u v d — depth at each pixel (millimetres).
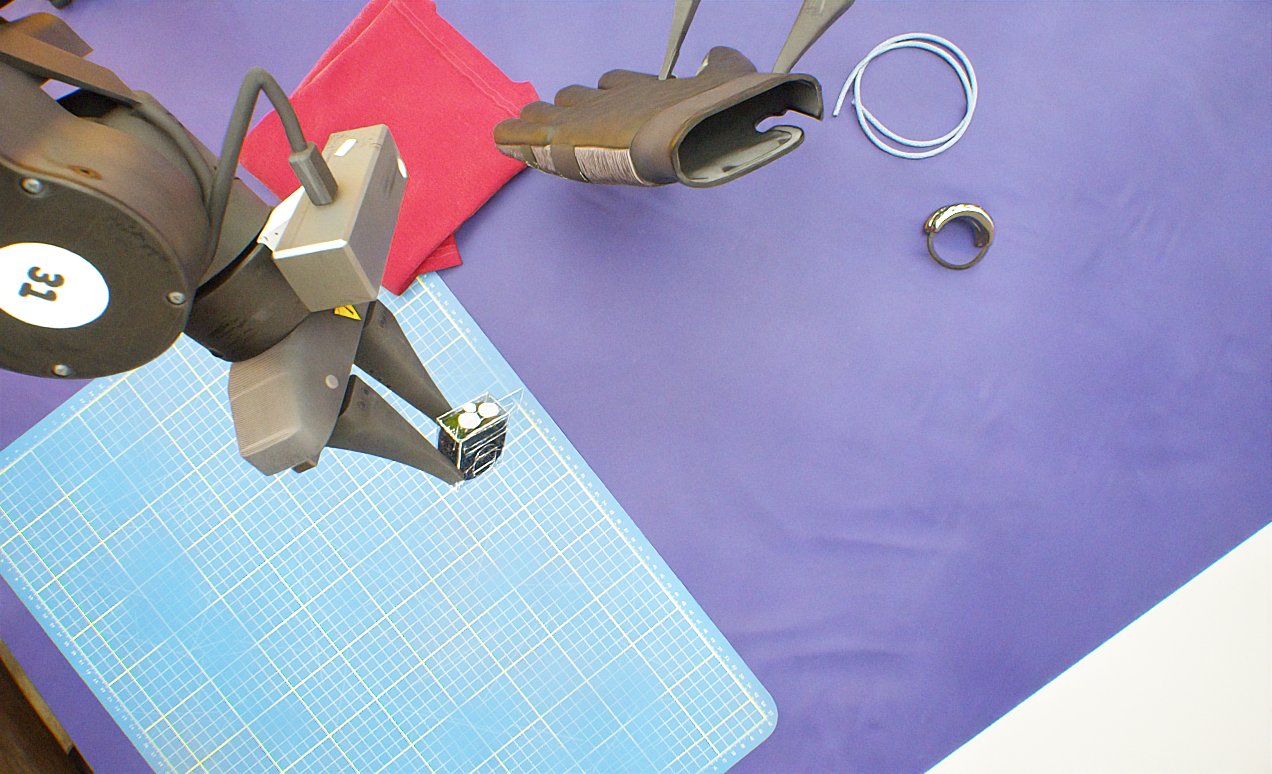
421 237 501
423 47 517
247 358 236
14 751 891
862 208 523
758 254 522
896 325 522
